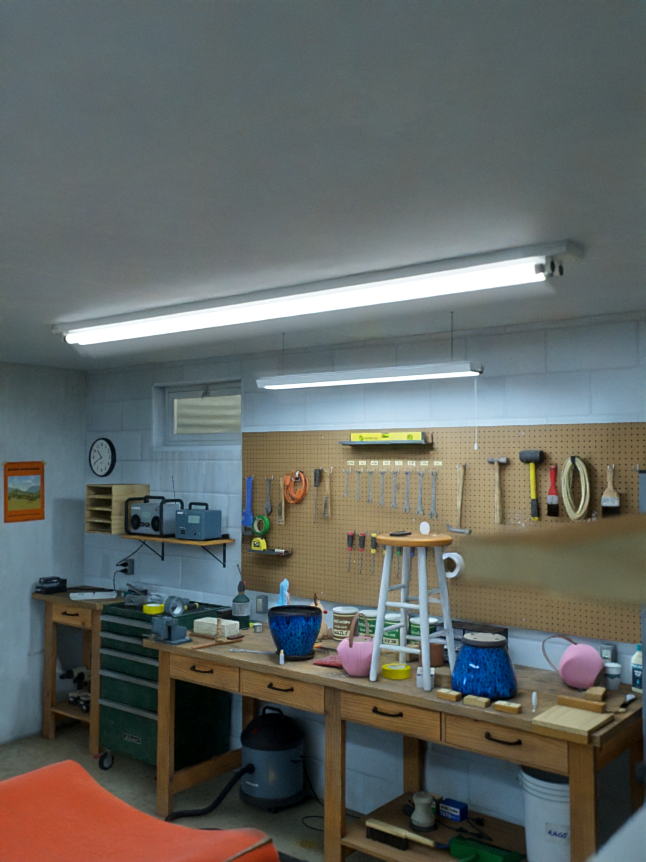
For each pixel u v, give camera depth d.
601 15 1.222
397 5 1.194
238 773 4.311
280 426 4.833
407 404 4.291
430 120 1.589
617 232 2.360
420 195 2.033
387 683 3.516
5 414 5.505
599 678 3.440
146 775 4.903
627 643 3.563
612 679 3.445
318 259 2.676
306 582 4.642
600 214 2.189
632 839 1.049
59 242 2.488
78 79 1.429
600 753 3.075
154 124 1.614
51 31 1.272
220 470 5.123
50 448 5.760
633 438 3.554
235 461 5.051
